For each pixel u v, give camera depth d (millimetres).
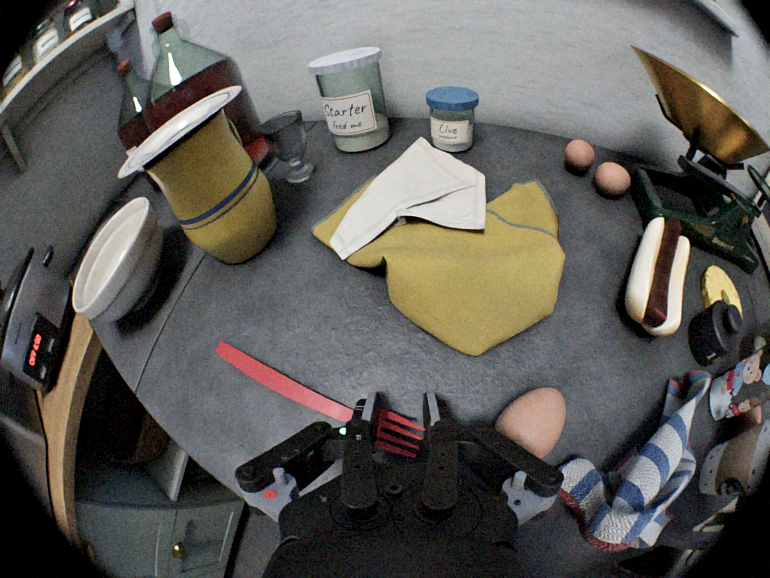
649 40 156
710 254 184
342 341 206
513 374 172
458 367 183
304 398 174
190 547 300
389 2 264
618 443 118
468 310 183
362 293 230
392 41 318
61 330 212
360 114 316
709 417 87
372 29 306
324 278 245
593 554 63
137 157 156
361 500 61
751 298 121
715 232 157
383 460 148
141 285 217
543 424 115
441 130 314
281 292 241
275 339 212
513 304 182
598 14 173
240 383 190
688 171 167
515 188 265
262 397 182
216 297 247
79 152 348
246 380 191
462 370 181
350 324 214
